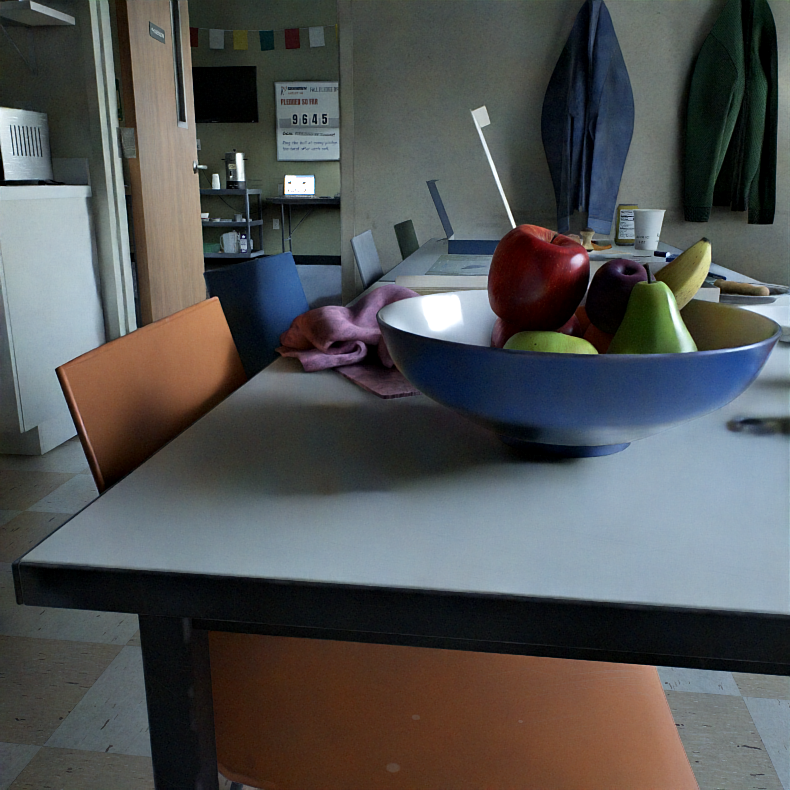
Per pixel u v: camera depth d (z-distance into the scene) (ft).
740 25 8.237
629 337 1.755
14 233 8.420
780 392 2.433
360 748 2.259
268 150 28.336
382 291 2.811
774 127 8.341
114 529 1.480
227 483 1.704
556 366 1.509
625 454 1.884
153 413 2.188
